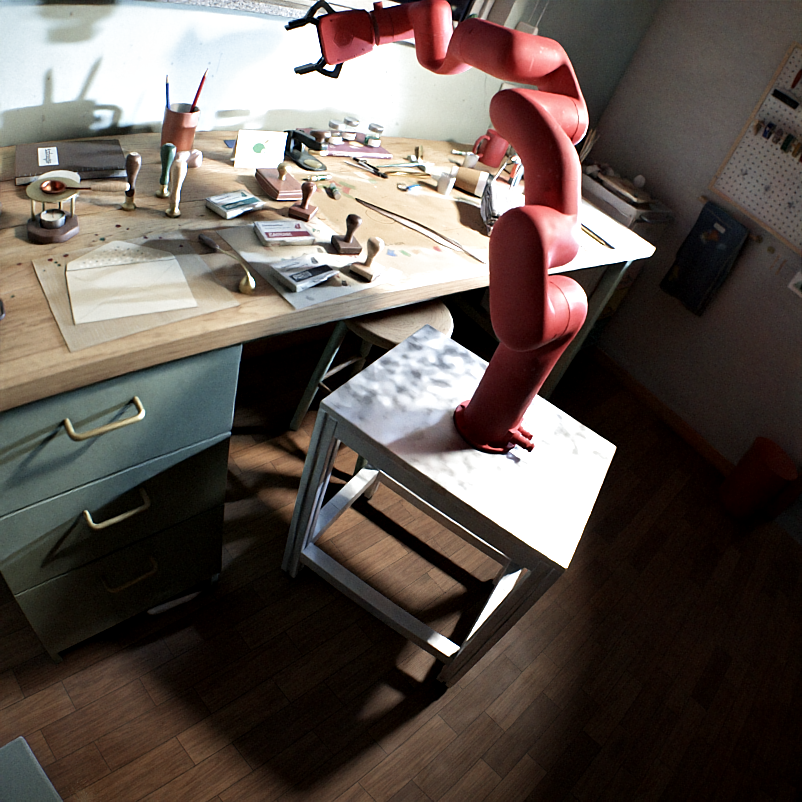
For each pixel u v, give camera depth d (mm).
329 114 1274
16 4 541
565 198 756
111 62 767
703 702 1371
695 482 2189
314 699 999
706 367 2265
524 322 747
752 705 1418
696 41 1883
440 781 968
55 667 765
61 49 668
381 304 848
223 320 633
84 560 674
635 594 1598
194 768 777
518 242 715
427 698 1108
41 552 588
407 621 1093
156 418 643
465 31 795
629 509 1889
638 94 2101
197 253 708
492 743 1080
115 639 879
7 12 537
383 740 992
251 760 843
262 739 885
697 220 2034
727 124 1925
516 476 936
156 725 800
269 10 921
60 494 573
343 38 900
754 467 2001
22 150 672
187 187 827
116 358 518
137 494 696
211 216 792
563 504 931
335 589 1219
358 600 1101
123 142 856
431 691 1125
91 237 629
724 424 2277
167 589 910
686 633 1552
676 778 1153
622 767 1136
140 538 759
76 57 703
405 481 877
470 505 843
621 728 1223
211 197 807
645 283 2334
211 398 707
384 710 1046
